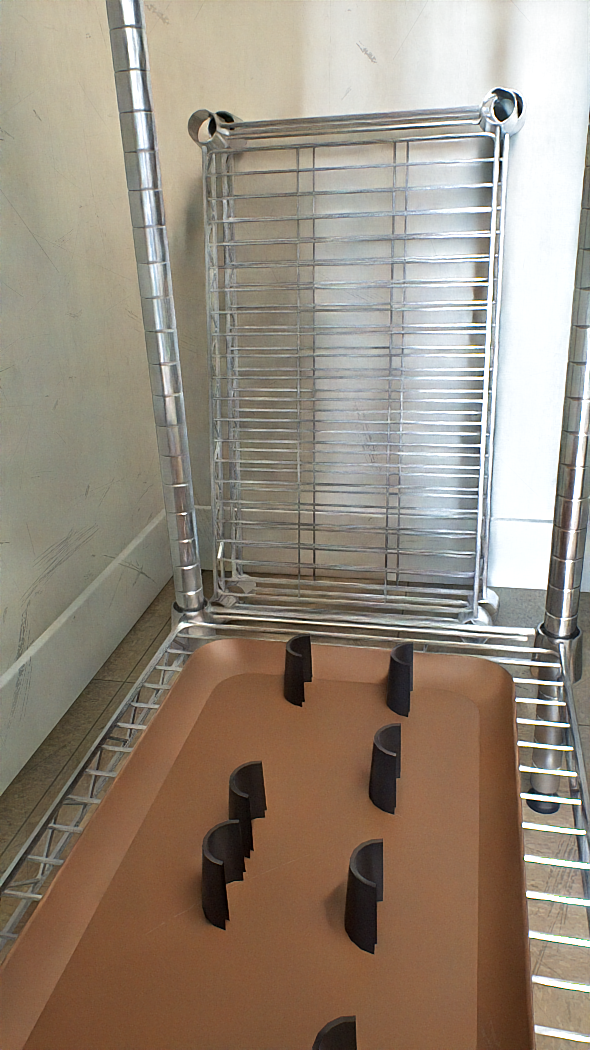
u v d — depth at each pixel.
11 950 0.378
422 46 0.884
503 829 0.445
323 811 0.473
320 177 0.960
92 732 0.850
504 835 0.441
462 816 0.464
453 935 0.392
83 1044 0.350
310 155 0.953
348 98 0.920
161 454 0.659
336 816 0.469
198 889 0.425
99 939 0.399
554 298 0.955
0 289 0.749
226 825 0.413
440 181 0.933
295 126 0.895
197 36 0.929
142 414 1.081
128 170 0.576
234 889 0.424
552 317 0.964
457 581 1.116
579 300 0.545
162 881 0.431
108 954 0.391
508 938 0.381
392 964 0.379
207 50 0.933
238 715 0.563
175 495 0.670
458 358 1.008
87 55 0.891
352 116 0.851
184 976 0.378
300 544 0.970
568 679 0.592
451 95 0.896
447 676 0.587
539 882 0.643
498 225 0.938
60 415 0.868
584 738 0.803
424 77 0.895
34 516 0.825
